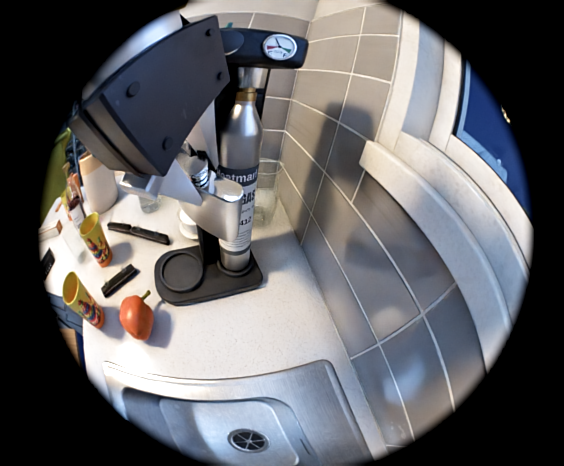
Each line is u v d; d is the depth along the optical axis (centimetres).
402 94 16.8
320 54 30.2
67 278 15.0
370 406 22.2
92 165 31.9
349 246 32.4
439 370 11.8
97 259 29.6
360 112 25.1
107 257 32.8
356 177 29.1
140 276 35.3
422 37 7.4
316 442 15.7
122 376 15.6
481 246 10.6
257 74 17.4
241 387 24.6
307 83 38.5
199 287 36.0
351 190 30.7
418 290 18.8
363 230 28.8
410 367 17.0
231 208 16.7
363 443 13.5
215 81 8.0
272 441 23.7
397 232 22.3
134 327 21.7
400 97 17.3
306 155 44.3
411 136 19.2
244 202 29.1
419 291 18.6
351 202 31.2
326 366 30.0
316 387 26.4
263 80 18.7
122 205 49.6
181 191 12.6
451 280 14.1
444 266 15.3
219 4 15.6
